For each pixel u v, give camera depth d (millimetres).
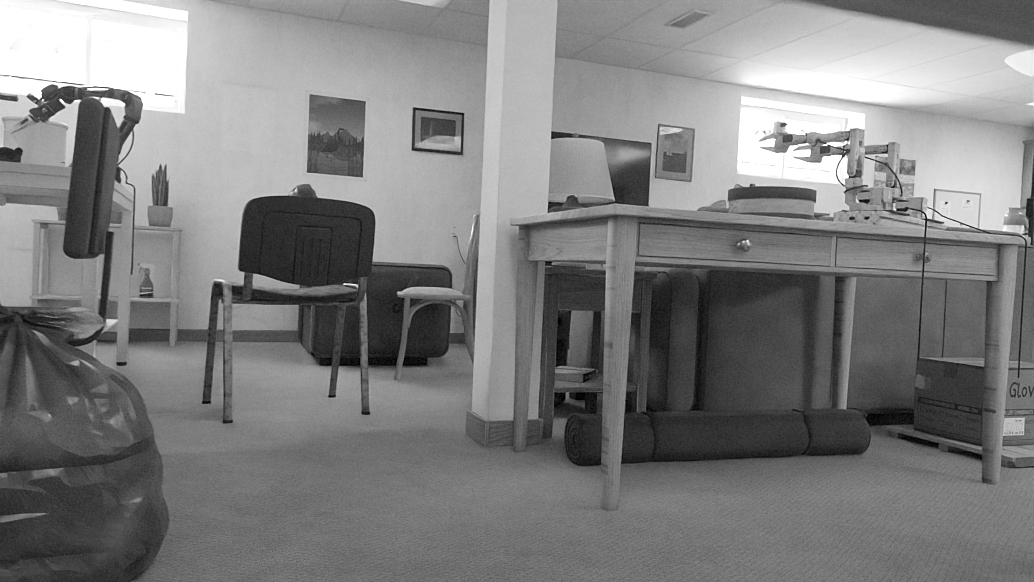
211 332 3048
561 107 6318
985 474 2412
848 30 5366
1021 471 2598
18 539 1260
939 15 426
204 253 5387
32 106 5000
